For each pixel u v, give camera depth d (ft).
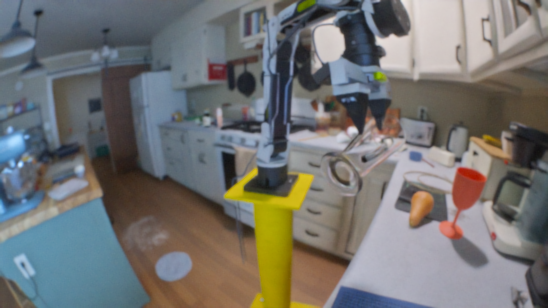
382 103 1.092
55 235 1.788
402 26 0.704
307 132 5.388
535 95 1.283
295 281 4.495
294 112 6.319
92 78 13.015
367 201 4.067
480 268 0.986
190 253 5.241
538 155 0.894
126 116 10.585
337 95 0.896
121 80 9.663
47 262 1.622
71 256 2.011
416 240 1.402
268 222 2.098
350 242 4.615
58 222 1.829
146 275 4.270
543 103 1.117
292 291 4.221
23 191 1.420
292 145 4.604
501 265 0.933
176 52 7.931
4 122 3.841
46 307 1.425
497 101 2.708
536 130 0.844
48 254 1.655
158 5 5.400
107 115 9.542
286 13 1.216
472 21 1.616
